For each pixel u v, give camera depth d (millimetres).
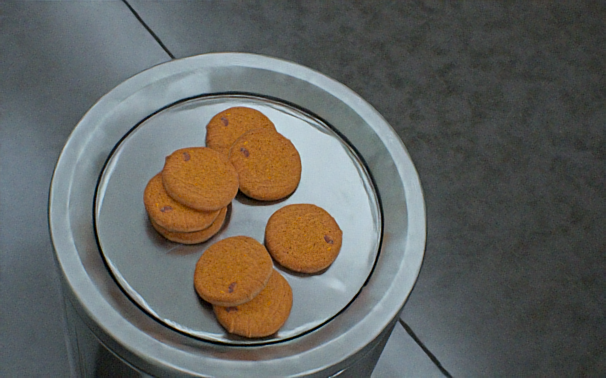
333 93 917
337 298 835
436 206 1594
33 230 1494
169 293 819
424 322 1492
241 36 1717
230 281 804
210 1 1747
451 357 1470
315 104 919
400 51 1740
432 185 1612
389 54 1734
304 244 844
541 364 1480
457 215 1590
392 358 1458
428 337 1481
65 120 1595
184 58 917
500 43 1774
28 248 1479
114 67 1655
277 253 839
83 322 816
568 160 1666
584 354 1496
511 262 1559
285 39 1724
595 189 1644
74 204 835
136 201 858
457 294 1521
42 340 1413
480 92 1715
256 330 801
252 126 897
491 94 1716
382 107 1677
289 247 842
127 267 826
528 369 1474
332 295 835
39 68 1638
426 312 1501
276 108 924
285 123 917
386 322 811
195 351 784
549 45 1784
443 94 1704
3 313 1426
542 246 1579
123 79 1646
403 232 856
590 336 1512
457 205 1599
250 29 1726
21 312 1429
